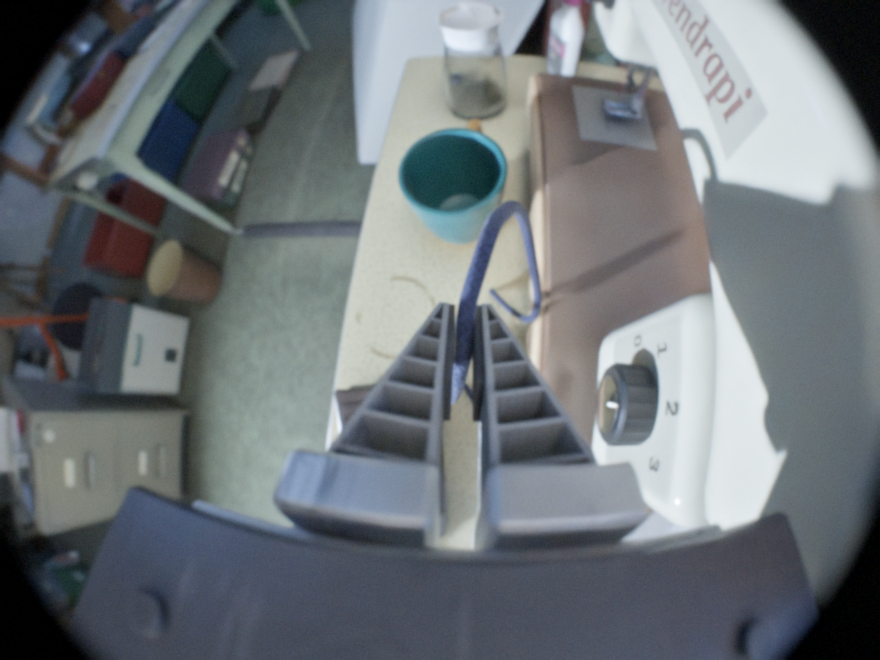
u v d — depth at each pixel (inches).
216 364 47.60
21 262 58.13
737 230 2.99
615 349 6.94
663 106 9.39
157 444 39.47
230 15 73.71
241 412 45.51
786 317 2.20
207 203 50.23
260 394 45.38
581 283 8.98
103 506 27.96
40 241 64.81
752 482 2.38
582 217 9.27
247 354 46.78
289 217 49.41
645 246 8.81
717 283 3.56
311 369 44.58
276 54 60.23
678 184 8.89
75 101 22.10
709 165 3.41
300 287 46.89
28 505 18.14
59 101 53.80
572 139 9.72
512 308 11.10
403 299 12.74
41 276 67.47
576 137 9.71
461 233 10.67
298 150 51.78
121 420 33.08
